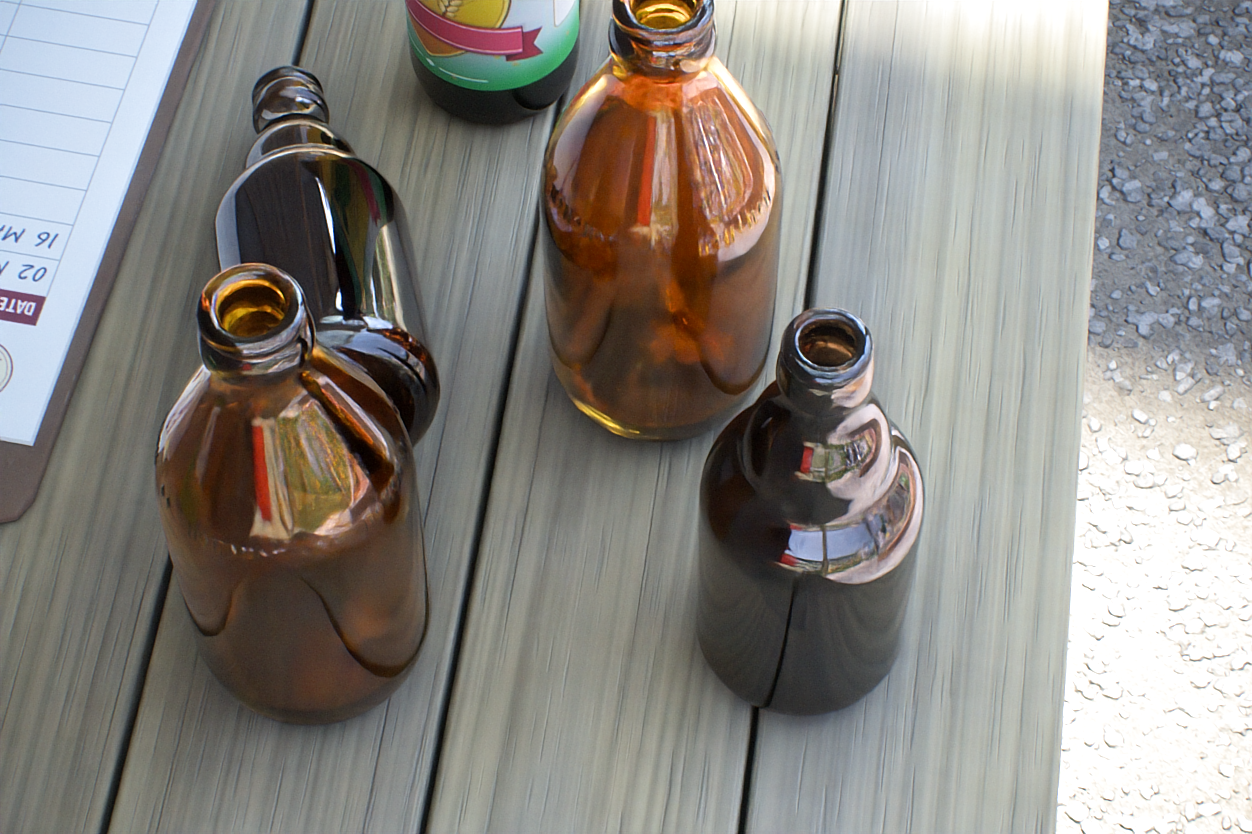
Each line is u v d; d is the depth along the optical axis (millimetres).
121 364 1027
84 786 941
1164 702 1924
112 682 961
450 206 1063
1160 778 1895
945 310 1037
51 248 1047
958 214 1060
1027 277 1045
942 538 988
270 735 951
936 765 944
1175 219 2131
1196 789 1891
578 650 966
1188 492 2008
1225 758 1902
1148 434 2033
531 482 1001
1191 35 2222
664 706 955
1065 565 982
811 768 943
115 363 1027
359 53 1101
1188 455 2024
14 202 1058
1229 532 1992
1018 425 1012
